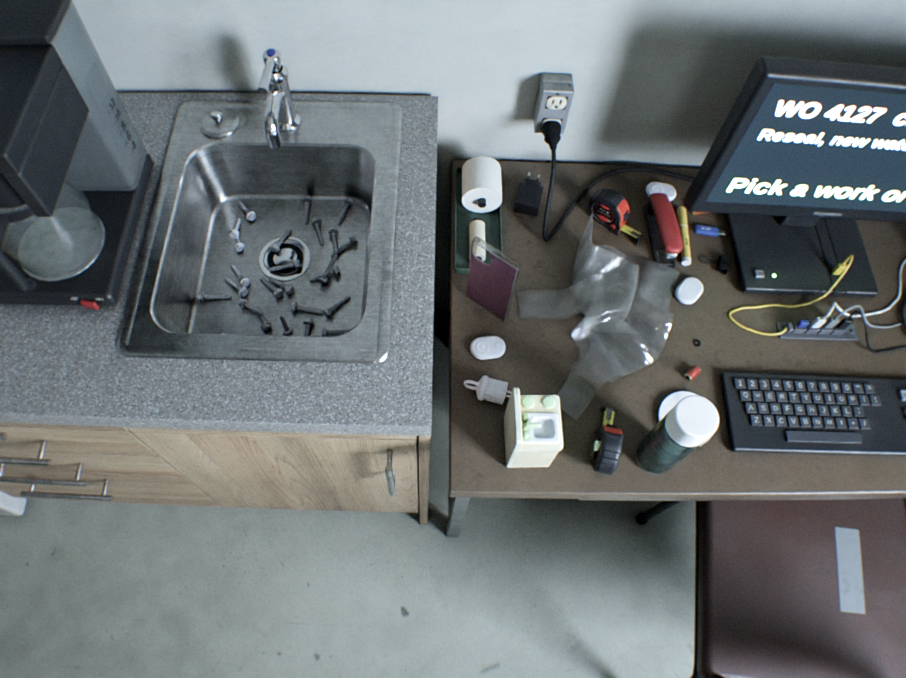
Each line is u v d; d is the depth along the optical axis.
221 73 1.126
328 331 1.068
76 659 1.537
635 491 1.020
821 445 1.043
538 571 1.670
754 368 1.118
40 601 1.592
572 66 1.108
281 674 1.545
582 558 1.687
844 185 1.054
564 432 1.059
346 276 1.127
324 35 1.057
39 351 0.919
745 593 1.201
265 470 1.256
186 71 1.120
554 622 1.616
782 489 1.026
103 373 0.908
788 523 1.261
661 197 1.216
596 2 0.995
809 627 1.175
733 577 1.214
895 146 0.967
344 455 1.156
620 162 1.321
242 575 1.642
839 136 0.955
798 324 1.128
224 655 1.558
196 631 1.579
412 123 1.125
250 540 1.681
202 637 1.574
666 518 1.737
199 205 1.123
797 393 1.077
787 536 1.250
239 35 1.055
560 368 1.108
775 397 1.078
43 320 0.941
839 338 1.145
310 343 0.935
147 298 0.959
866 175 1.030
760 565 1.224
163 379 0.907
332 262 1.114
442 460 1.791
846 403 1.072
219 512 1.710
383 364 0.927
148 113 1.122
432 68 1.117
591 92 1.159
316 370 0.920
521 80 1.138
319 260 1.140
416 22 1.034
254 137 1.099
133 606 1.598
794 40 1.042
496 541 1.700
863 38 1.030
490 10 1.013
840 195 1.077
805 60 0.872
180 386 0.903
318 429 0.906
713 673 1.140
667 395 1.092
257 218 1.175
